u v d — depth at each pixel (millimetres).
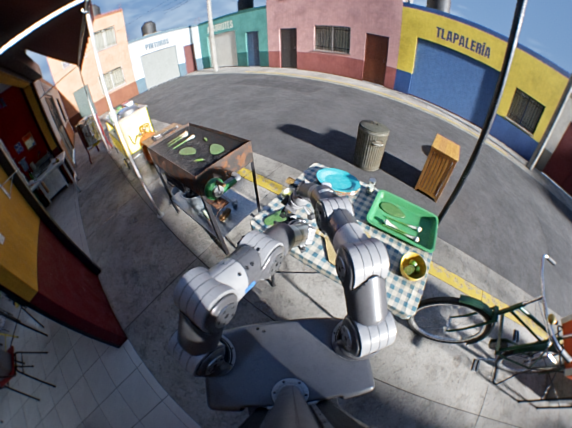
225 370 376
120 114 2300
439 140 1963
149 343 1183
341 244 411
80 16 510
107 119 2505
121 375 925
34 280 478
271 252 416
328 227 475
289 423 91
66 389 607
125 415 680
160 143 1569
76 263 1189
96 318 941
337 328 485
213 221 1451
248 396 362
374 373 1059
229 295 311
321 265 847
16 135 1329
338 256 396
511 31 226
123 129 2362
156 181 2553
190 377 1050
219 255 1779
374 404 887
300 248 796
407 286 749
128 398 800
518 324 924
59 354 816
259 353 446
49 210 2289
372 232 951
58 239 1045
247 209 1841
